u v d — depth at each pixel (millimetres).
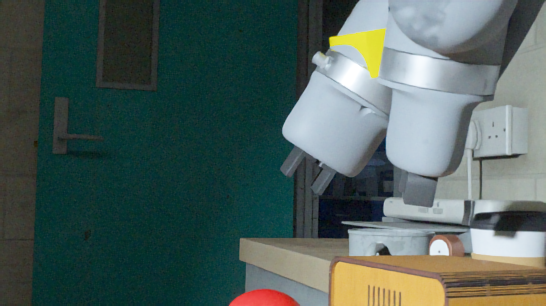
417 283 445
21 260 2614
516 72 1353
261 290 519
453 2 411
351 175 594
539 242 596
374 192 4256
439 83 467
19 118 2639
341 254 1006
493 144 1336
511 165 1356
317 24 2692
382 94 558
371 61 553
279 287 1132
